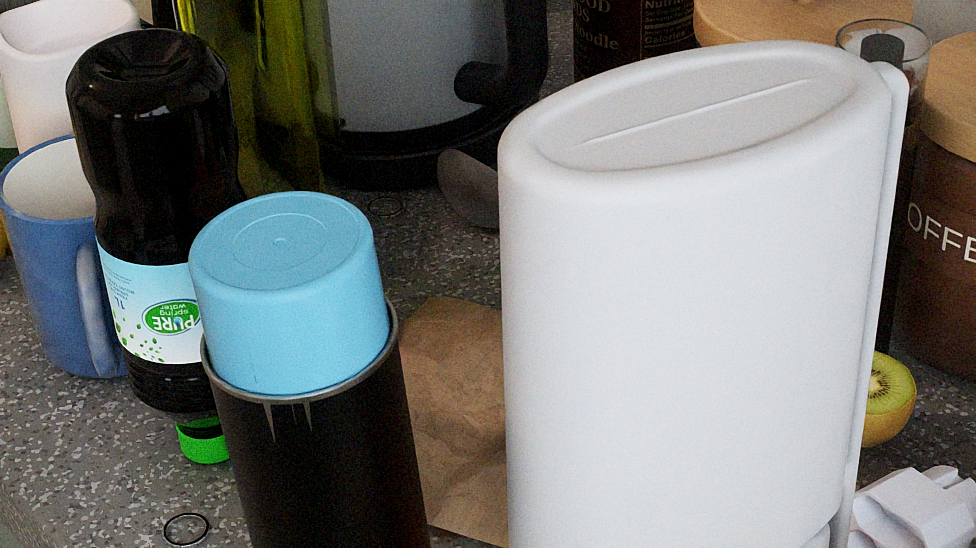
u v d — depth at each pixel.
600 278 0.456
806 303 0.487
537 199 0.448
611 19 0.879
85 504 0.717
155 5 1.038
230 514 0.709
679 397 0.485
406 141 0.911
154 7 1.039
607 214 0.443
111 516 0.710
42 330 0.779
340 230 0.530
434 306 0.819
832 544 0.616
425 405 0.749
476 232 0.880
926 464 0.719
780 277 0.474
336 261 0.517
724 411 0.495
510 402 0.508
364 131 0.907
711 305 0.468
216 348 0.530
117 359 0.754
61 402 0.775
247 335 0.515
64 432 0.757
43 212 0.796
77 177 0.800
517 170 0.452
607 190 0.441
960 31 0.976
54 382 0.787
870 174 0.480
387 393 0.548
